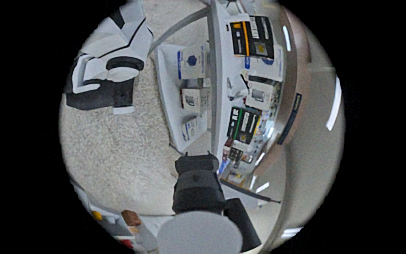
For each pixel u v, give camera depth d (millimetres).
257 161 4368
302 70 772
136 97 584
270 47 143
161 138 969
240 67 380
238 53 244
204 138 1925
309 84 769
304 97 1116
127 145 604
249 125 369
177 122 818
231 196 1427
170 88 629
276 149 2581
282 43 1143
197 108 683
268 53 167
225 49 201
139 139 718
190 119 936
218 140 394
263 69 390
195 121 984
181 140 945
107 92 264
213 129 420
